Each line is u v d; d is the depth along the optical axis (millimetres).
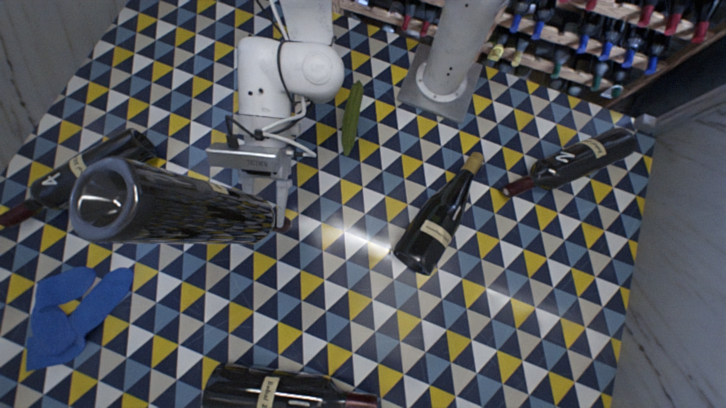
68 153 630
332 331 566
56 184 541
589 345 576
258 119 390
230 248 596
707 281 475
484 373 558
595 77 1263
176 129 651
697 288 486
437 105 672
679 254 534
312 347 558
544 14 1108
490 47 1301
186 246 594
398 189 636
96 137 641
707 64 1038
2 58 554
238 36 712
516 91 703
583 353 572
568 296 596
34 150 629
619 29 1086
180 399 531
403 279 593
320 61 368
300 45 372
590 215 637
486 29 484
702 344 451
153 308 565
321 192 629
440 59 567
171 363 544
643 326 548
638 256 613
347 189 633
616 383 557
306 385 488
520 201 639
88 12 655
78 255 583
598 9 1005
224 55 699
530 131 679
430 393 547
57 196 547
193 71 686
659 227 592
